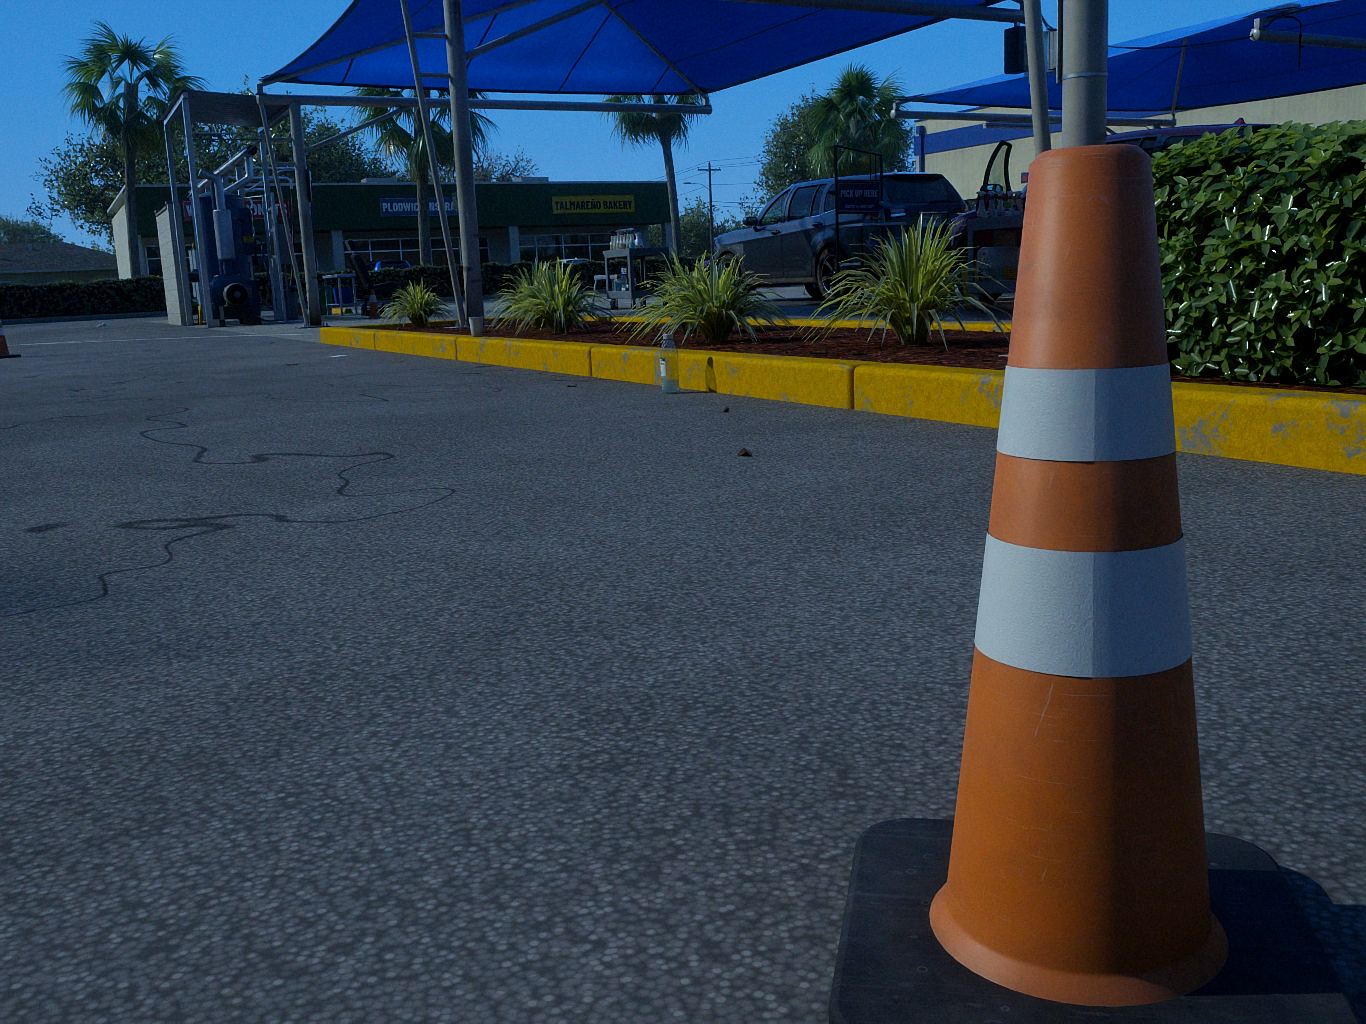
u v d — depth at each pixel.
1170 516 0.626
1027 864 0.644
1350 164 2.651
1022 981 0.645
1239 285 2.854
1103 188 0.598
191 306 20.518
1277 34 13.292
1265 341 2.868
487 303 30.216
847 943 0.698
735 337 6.067
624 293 16.980
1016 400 0.636
